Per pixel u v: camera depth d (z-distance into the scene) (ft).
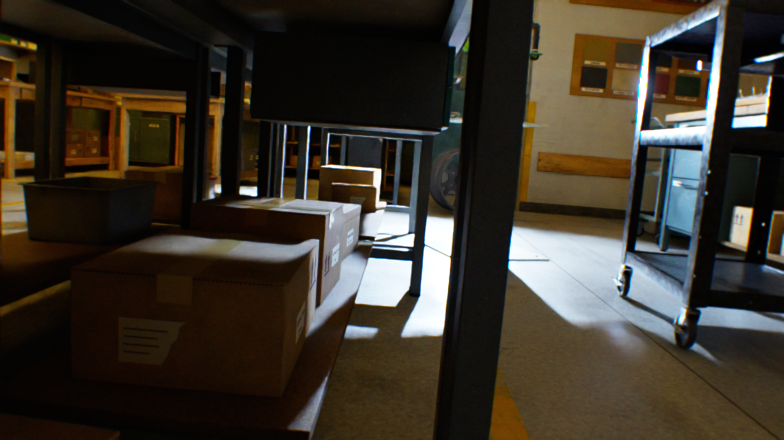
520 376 4.472
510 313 6.263
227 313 2.426
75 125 24.038
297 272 2.767
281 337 2.438
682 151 11.137
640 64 17.456
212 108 15.738
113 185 6.386
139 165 25.844
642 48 17.395
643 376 4.629
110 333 2.438
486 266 1.619
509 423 3.656
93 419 2.223
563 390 4.248
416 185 11.439
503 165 1.583
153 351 2.445
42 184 5.530
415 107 4.826
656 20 17.317
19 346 4.230
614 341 5.515
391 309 6.083
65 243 5.243
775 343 5.759
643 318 6.427
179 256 2.794
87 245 5.237
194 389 2.468
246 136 27.601
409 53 4.774
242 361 2.452
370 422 3.546
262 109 4.877
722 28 4.915
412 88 4.808
